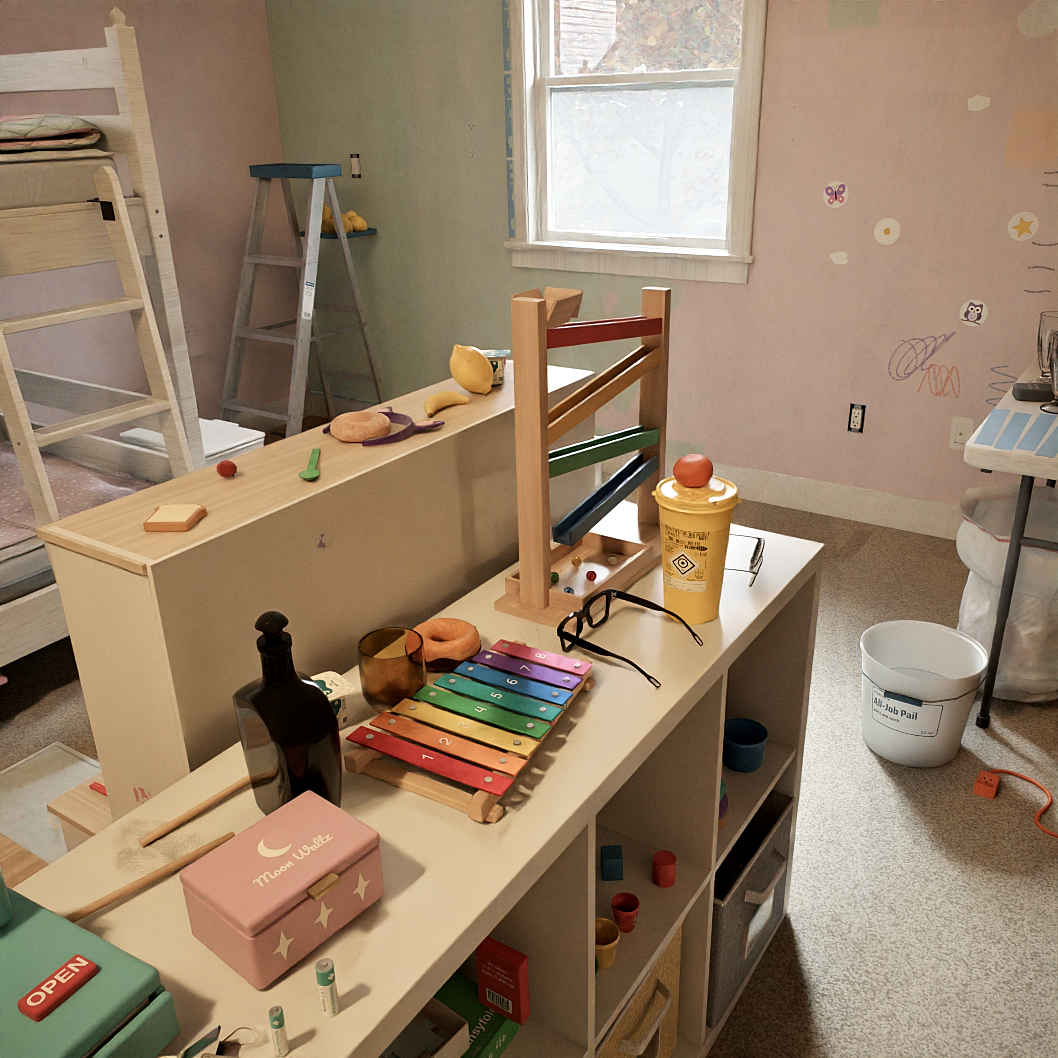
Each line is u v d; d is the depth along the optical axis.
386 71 4.128
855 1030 1.655
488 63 3.851
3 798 2.264
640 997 1.392
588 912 1.102
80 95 3.762
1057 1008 1.687
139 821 1.010
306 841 0.865
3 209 2.260
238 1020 0.787
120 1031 0.723
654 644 1.312
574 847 1.077
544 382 1.262
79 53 2.457
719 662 1.284
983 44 2.927
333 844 0.861
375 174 4.343
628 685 1.222
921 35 3.006
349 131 4.342
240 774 1.077
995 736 2.397
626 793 1.495
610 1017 1.225
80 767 2.363
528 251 4.023
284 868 0.835
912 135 3.111
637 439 1.524
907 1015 1.680
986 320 3.172
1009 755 2.327
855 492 3.598
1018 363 3.163
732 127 3.482
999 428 2.214
